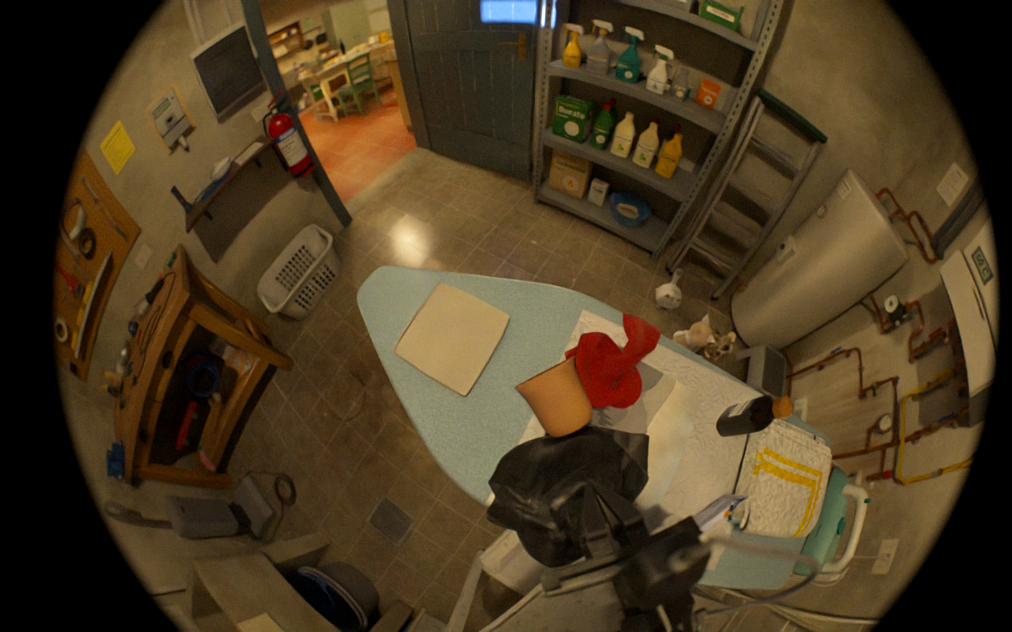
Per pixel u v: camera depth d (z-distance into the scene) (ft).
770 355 3.600
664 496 1.034
